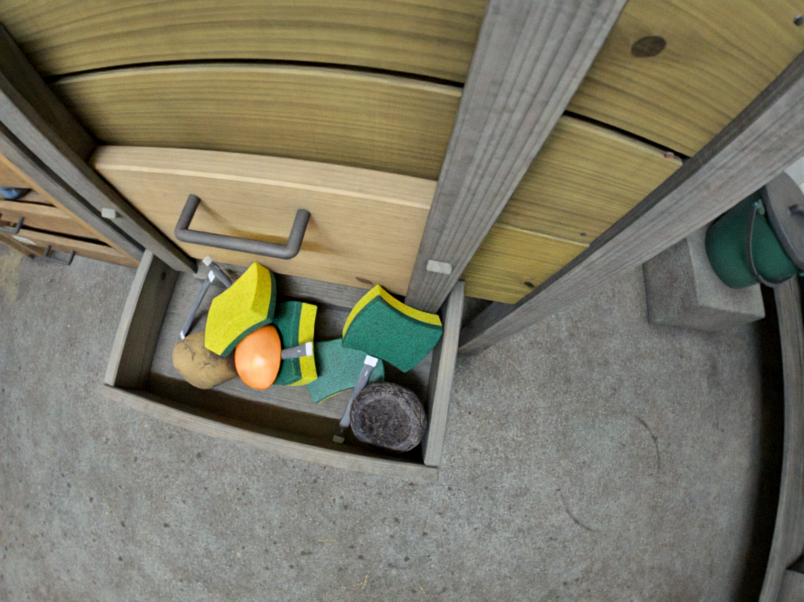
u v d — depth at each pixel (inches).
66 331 27.11
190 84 6.29
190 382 13.69
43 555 18.98
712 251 26.54
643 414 29.62
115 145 8.50
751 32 3.00
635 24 3.81
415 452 14.94
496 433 28.29
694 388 30.84
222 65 5.93
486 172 5.92
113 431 24.94
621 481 27.41
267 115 7.19
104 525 21.83
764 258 20.82
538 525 25.85
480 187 6.37
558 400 29.55
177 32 4.94
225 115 7.25
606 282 11.54
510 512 26.15
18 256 28.78
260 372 12.98
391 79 6.01
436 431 12.85
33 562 18.31
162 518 23.13
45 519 20.51
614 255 9.67
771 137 4.14
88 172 7.75
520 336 31.17
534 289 14.55
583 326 31.99
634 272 34.48
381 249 10.93
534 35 3.31
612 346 31.59
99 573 19.94
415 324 13.73
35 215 16.29
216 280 15.63
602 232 9.48
